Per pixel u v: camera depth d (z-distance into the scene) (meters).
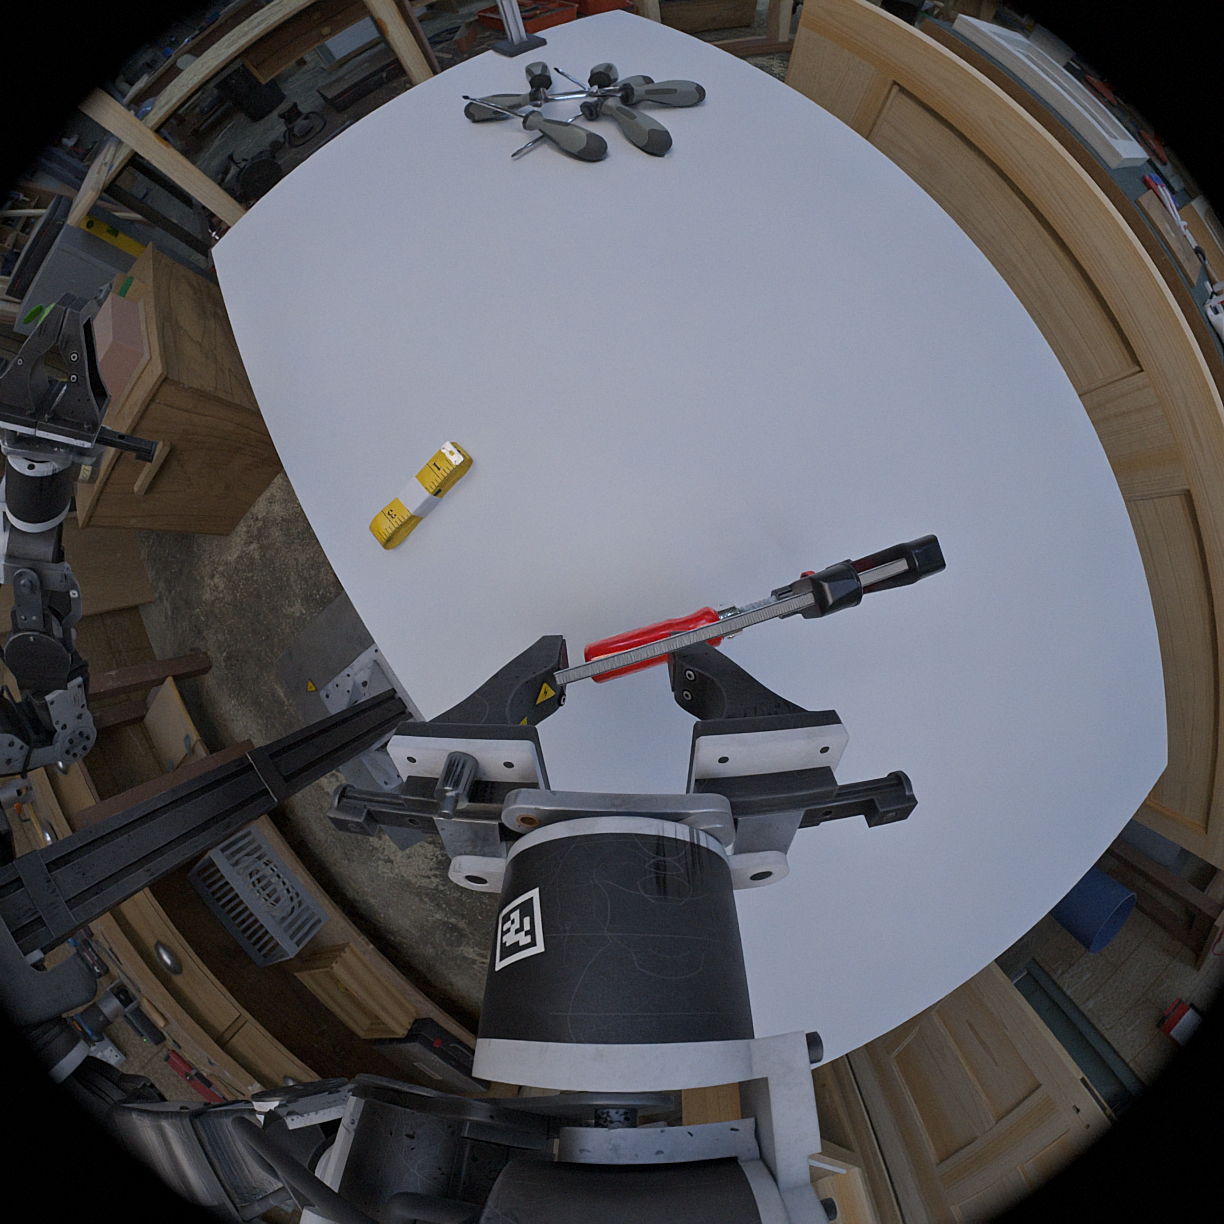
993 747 0.298
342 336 0.324
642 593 0.317
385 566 0.333
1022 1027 0.506
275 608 1.214
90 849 0.147
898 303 0.281
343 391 0.327
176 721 1.032
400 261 0.315
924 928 0.314
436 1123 0.057
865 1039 0.328
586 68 0.279
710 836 0.089
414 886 1.238
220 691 1.266
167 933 0.514
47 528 0.131
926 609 0.299
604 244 0.300
